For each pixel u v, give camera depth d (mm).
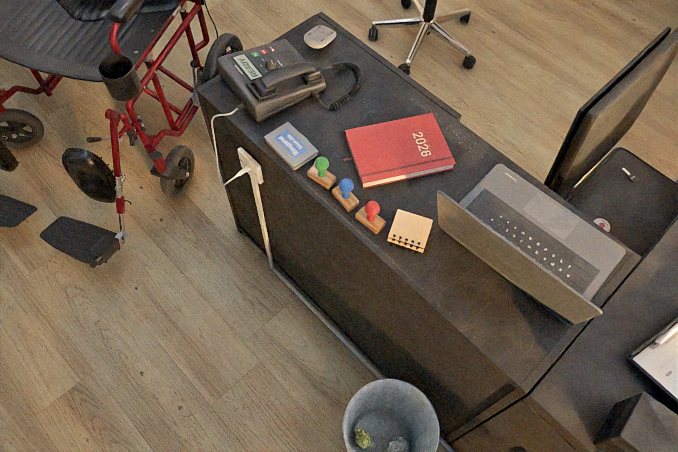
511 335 1025
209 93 1303
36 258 1876
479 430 1303
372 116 1280
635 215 1490
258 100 1208
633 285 1081
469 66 2340
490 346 1014
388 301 1240
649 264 1105
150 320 1777
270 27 2463
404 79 1342
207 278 1854
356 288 1357
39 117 2180
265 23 2476
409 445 1599
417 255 1103
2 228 1930
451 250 1111
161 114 2201
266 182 1370
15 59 1642
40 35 1692
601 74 2366
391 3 2562
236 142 1351
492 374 1054
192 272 1864
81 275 1849
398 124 1241
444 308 1049
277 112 1266
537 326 1035
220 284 1844
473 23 2507
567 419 952
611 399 971
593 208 1489
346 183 1099
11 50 1657
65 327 1759
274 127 1257
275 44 1338
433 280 1077
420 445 1485
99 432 1605
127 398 1654
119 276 1850
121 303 1803
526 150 2153
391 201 1165
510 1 2588
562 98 2292
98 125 2166
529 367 996
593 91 2316
